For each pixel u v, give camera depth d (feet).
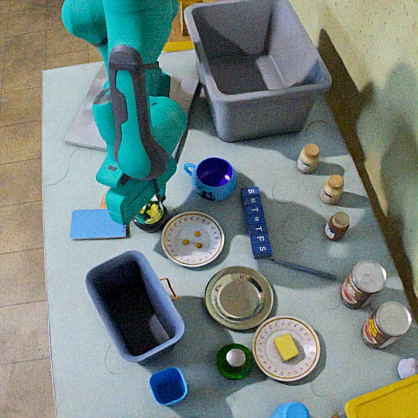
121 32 2.458
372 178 4.248
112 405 3.166
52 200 3.959
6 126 7.495
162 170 2.900
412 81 3.319
